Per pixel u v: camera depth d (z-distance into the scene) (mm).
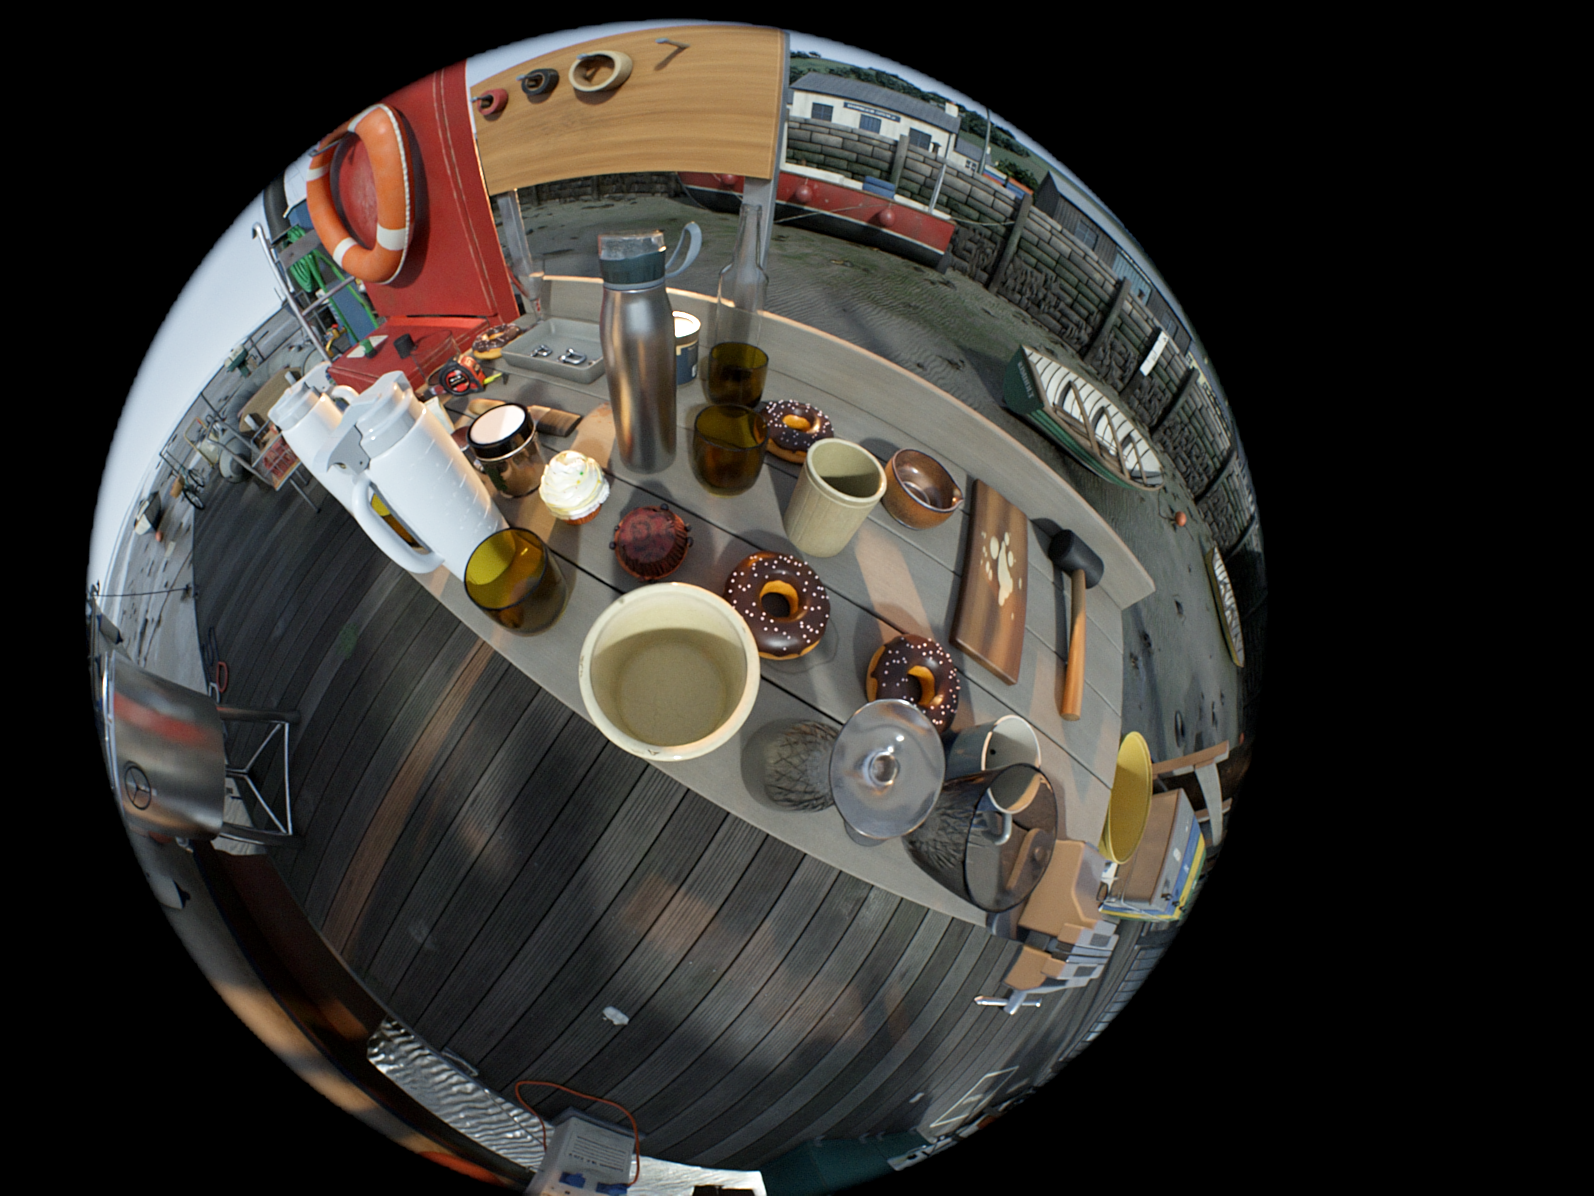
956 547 381
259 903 842
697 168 243
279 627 1238
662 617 272
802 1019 720
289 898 1096
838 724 307
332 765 1016
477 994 733
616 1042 693
